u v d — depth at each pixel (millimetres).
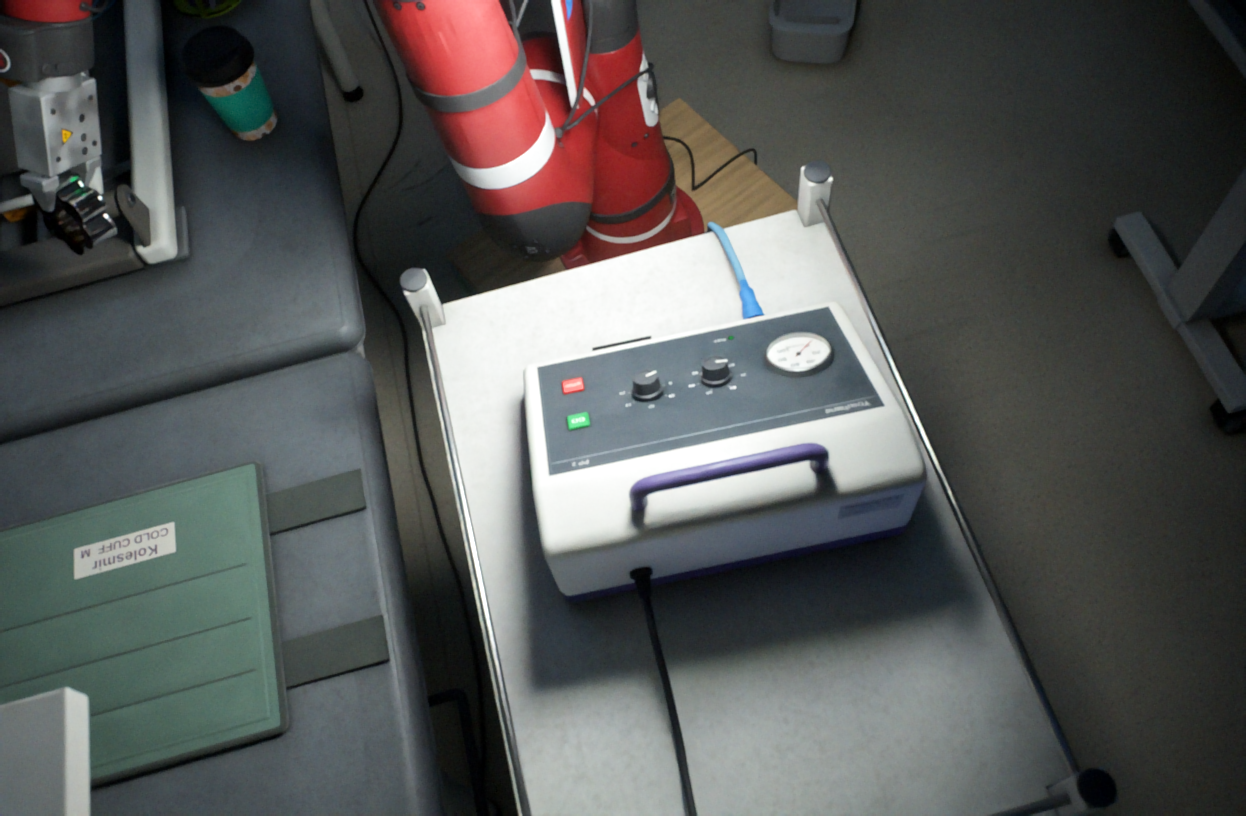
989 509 1733
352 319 1291
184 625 1103
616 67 1184
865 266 1972
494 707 1660
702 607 908
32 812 536
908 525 896
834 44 2161
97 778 1039
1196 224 1946
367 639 1085
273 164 1405
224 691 1066
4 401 1271
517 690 890
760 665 881
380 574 1125
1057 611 1646
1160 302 1794
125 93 1492
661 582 904
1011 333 1878
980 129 2095
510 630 915
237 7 1554
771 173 2094
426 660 1705
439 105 953
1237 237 1568
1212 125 2046
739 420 858
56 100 1064
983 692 854
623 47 1166
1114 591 1652
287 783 1030
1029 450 1773
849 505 824
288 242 1342
